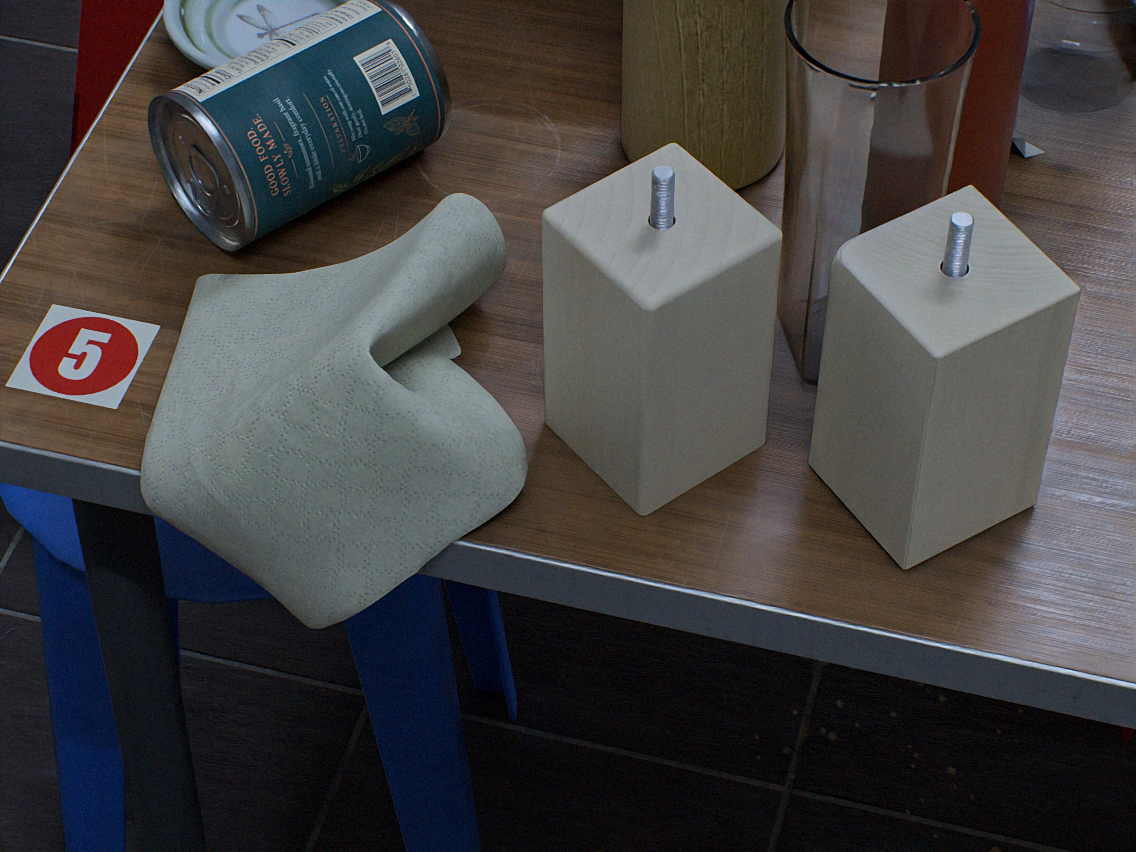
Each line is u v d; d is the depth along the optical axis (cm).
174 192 101.2
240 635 181.2
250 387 92.0
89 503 100.5
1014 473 88.6
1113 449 93.0
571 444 92.8
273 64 97.5
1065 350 84.9
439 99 100.0
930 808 171.1
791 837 169.6
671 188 84.3
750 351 88.5
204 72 107.5
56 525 129.7
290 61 97.6
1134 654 86.7
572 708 176.8
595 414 89.9
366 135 98.5
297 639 180.9
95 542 102.3
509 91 106.6
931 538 88.5
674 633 181.1
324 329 92.8
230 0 109.3
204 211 100.4
